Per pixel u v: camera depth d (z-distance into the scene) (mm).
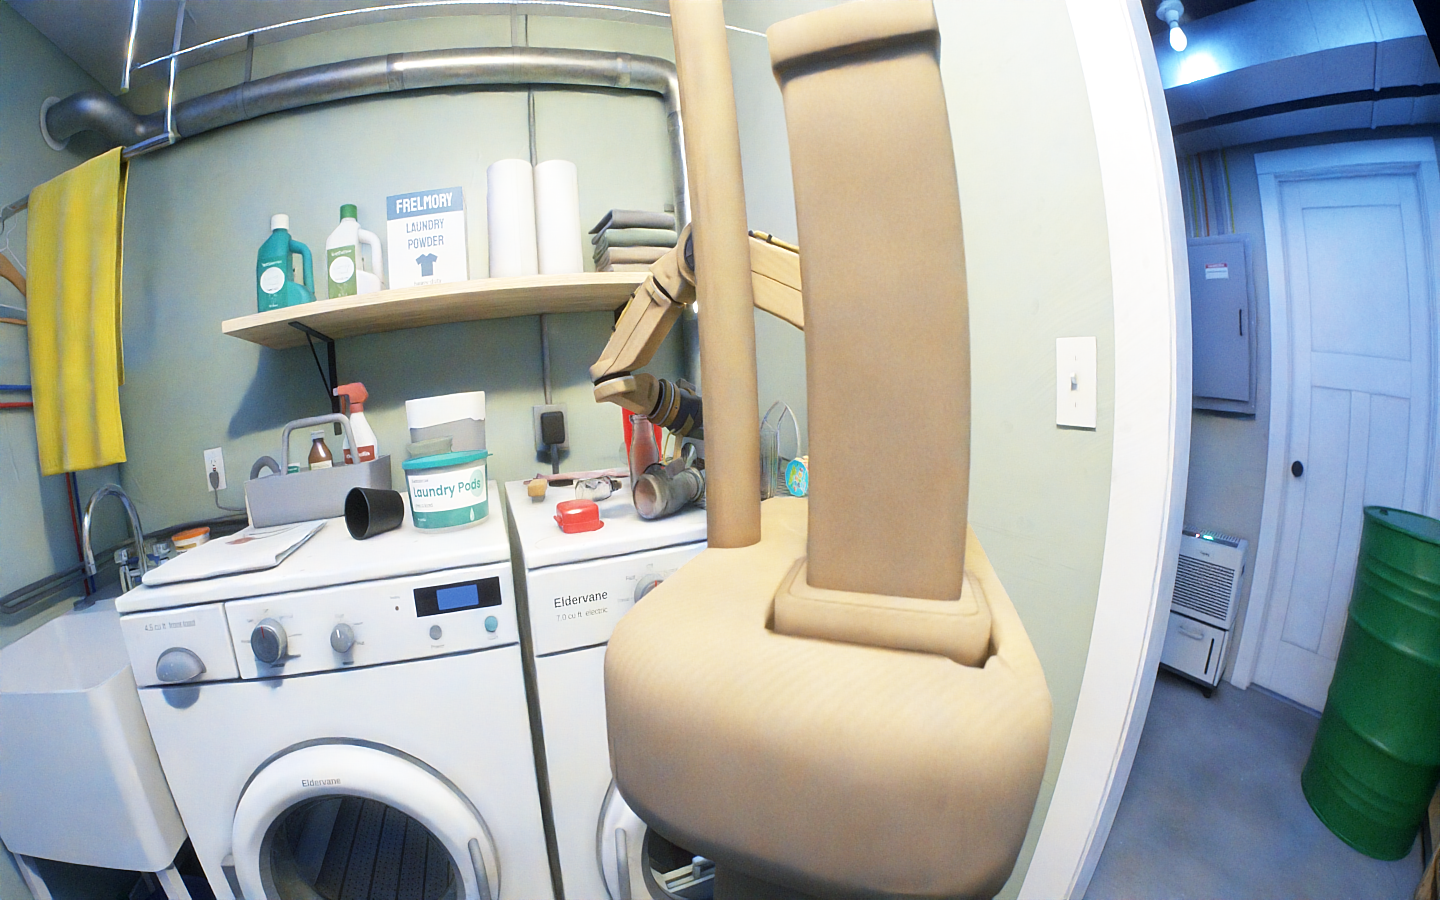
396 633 670
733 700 254
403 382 1404
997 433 674
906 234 220
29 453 781
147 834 582
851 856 218
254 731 636
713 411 410
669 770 281
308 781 623
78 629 840
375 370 1378
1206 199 1019
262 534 899
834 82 221
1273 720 802
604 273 1153
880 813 206
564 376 1523
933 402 229
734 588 333
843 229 240
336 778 634
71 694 502
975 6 504
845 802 217
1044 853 552
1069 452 541
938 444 231
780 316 484
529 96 1326
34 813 498
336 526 939
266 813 612
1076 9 339
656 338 624
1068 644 555
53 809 511
